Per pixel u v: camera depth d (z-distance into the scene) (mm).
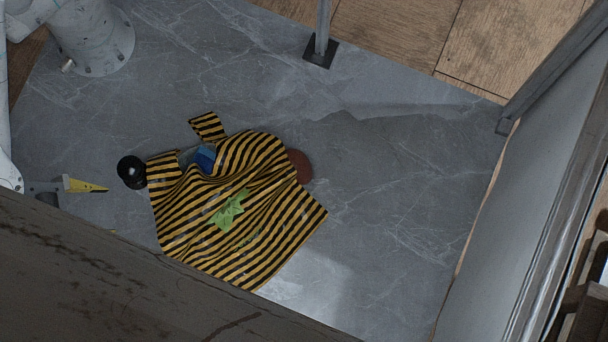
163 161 1801
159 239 1707
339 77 1903
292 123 1885
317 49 1872
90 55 1821
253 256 1799
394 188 1861
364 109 1891
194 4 1931
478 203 1856
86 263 418
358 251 1838
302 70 1906
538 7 2691
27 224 430
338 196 1858
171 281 428
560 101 1479
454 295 1730
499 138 1879
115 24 1806
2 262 402
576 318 1921
